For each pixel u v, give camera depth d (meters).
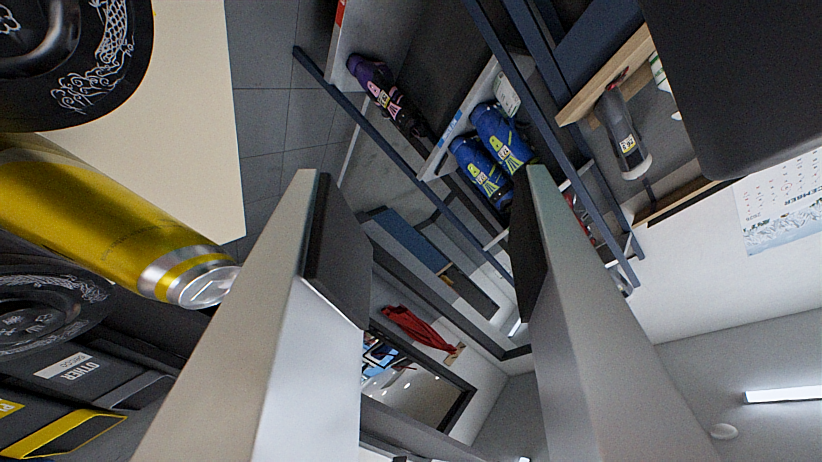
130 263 0.144
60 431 0.923
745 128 0.065
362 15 0.811
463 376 2.702
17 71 0.098
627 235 1.333
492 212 1.481
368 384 10.975
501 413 2.683
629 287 1.406
